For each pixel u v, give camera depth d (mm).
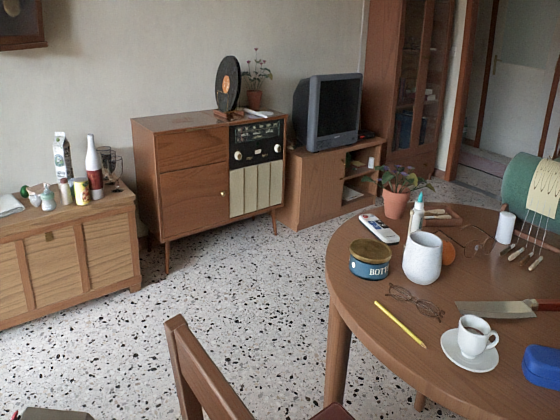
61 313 2171
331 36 3354
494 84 5212
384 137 3627
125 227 2215
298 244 2943
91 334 2037
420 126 3860
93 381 1767
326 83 2850
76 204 2055
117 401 1679
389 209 1304
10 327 2038
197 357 579
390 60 3433
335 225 3242
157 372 1832
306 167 2958
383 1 3379
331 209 3262
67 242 2041
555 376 666
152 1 2408
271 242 2959
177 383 688
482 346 714
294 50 3160
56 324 2089
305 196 3035
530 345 717
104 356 1906
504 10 4901
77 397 1682
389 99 3513
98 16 2245
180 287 2426
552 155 4725
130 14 2352
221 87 2680
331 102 2931
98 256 2164
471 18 3725
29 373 1774
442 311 858
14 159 2171
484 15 5123
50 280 2036
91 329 2070
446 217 1299
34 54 2091
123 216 2191
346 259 1075
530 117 4889
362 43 3599
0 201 2007
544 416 629
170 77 2610
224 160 2548
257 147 2688
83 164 2423
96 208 2088
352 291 946
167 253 2519
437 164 4345
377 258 974
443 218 1282
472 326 762
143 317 2171
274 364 1896
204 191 2518
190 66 2673
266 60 3026
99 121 2413
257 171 2735
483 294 944
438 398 696
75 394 1695
